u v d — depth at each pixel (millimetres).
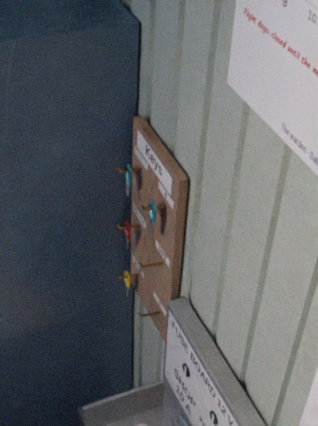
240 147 764
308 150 628
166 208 961
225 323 930
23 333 1210
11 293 1130
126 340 1368
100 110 974
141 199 1048
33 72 881
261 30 642
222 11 723
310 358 743
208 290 953
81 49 893
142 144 978
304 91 608
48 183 1017
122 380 1455
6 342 1204
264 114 681
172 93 883
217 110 782
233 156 777
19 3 914
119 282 1243
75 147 997
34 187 1009
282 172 696
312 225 667
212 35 747
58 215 1068
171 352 1063
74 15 903
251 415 893
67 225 1091
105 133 1006
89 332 1297
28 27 866
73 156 1006
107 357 1376
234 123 754
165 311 1087
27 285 1136
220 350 973
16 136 934
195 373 988
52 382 1344
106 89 955
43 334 1237
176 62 851
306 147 630
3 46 835
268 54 643
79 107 953
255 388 898
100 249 1164
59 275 1157
